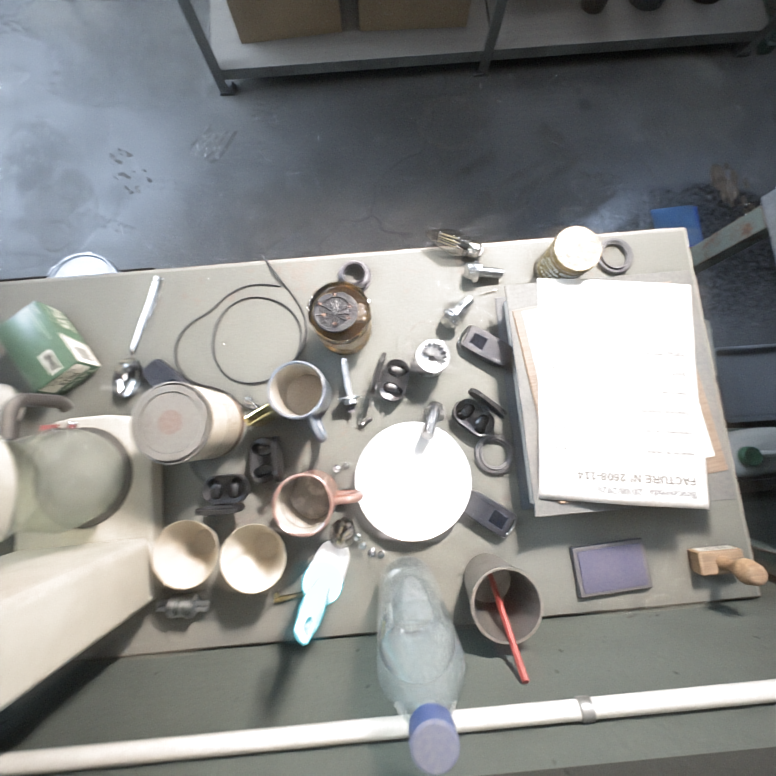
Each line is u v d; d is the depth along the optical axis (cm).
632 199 146.3
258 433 58.7
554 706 36.1
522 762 32.5
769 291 141.3
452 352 60.5
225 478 56.1
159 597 55.5
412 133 149.9
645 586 55.0
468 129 150.2
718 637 47.7
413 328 61.0
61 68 153.7
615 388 53.8
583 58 154.6
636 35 144.6
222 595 55.5
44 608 36.1
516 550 56.4
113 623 44.6
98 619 42.4
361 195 146.3
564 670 44.0
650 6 144.4
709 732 33.9
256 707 42.2
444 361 55.7
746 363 137.2
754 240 61.2
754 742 32.5
